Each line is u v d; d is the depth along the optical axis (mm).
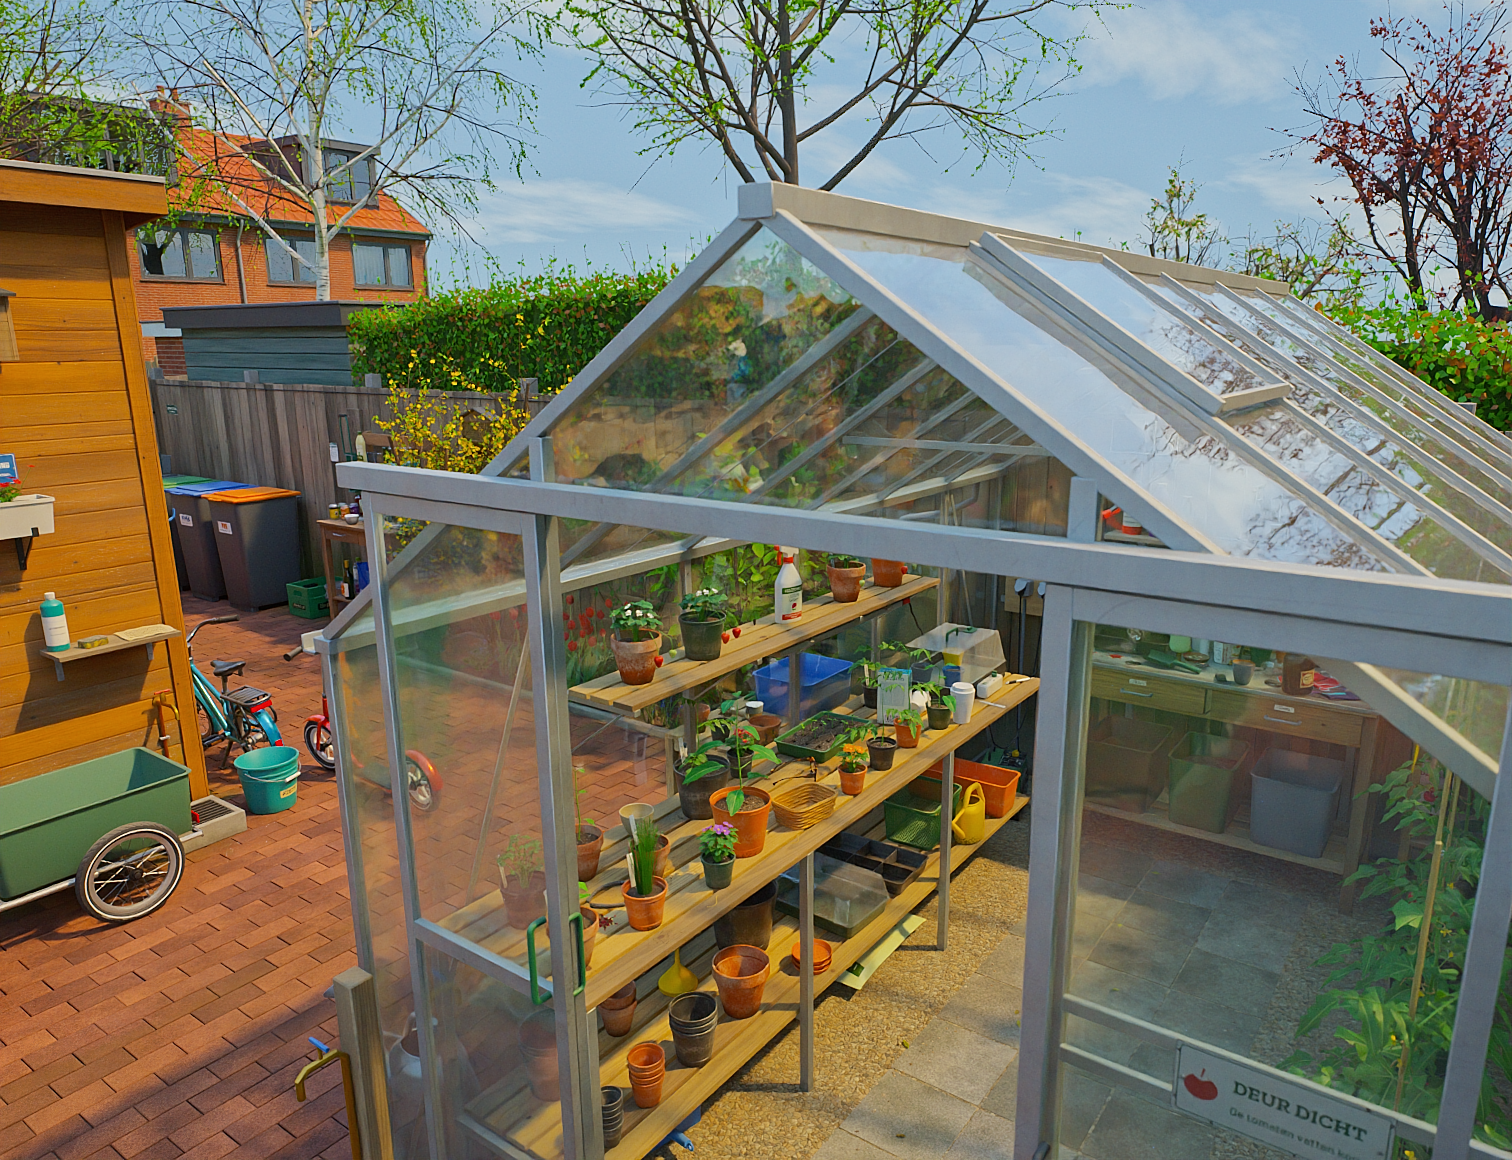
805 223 1471
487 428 7214
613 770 5444
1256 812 4238
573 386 1673
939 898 3793
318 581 8708
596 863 2755
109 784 4412
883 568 3930
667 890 2707
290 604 8509
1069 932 1361
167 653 4738
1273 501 4484
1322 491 4368
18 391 4134
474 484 1789
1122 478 1200
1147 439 4688
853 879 3758
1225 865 4441
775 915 3553
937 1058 3259
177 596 4729
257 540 8514
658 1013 3054
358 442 7991
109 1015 3490
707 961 3293
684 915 2590
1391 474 2086
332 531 7820
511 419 7185
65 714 4427
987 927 3983
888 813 4037
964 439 3902
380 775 5140
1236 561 1112
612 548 6866
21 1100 3098
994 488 5216
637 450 6562
